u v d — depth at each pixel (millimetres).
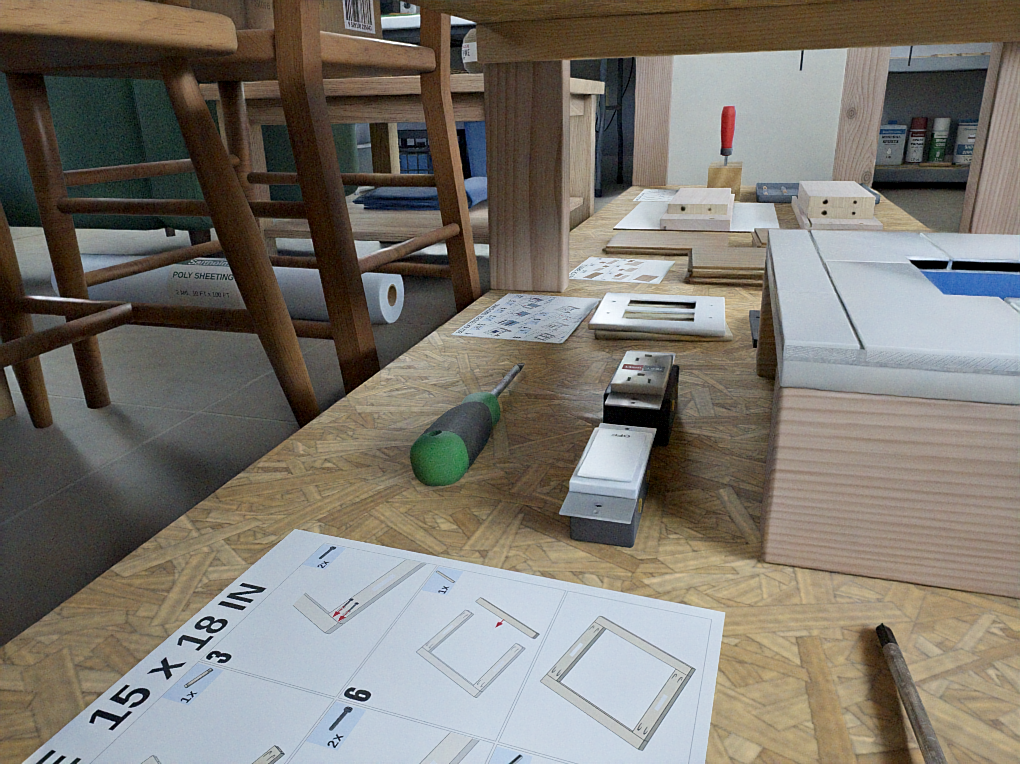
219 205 705
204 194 706
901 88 3338
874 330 320
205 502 414
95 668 292
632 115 3708
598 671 283
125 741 257
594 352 650
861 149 1777
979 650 290
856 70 1726
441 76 1063
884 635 292
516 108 802
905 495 317
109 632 312
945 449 306
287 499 416
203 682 282
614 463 371
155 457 859
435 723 261
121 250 2189
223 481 800
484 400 486
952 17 649
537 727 258
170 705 272
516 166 823
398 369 619
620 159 3663
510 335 702
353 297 836
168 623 316
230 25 642
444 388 575
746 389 558
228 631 310
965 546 317
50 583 632
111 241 2350
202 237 1648
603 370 605
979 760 242
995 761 242
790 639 298
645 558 354
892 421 308
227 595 333
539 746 251
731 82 2795
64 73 882
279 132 1810
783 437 324
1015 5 633
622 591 330
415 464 415
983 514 310
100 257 1516
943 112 3322
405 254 968
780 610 316
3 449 890
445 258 1960
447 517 393
